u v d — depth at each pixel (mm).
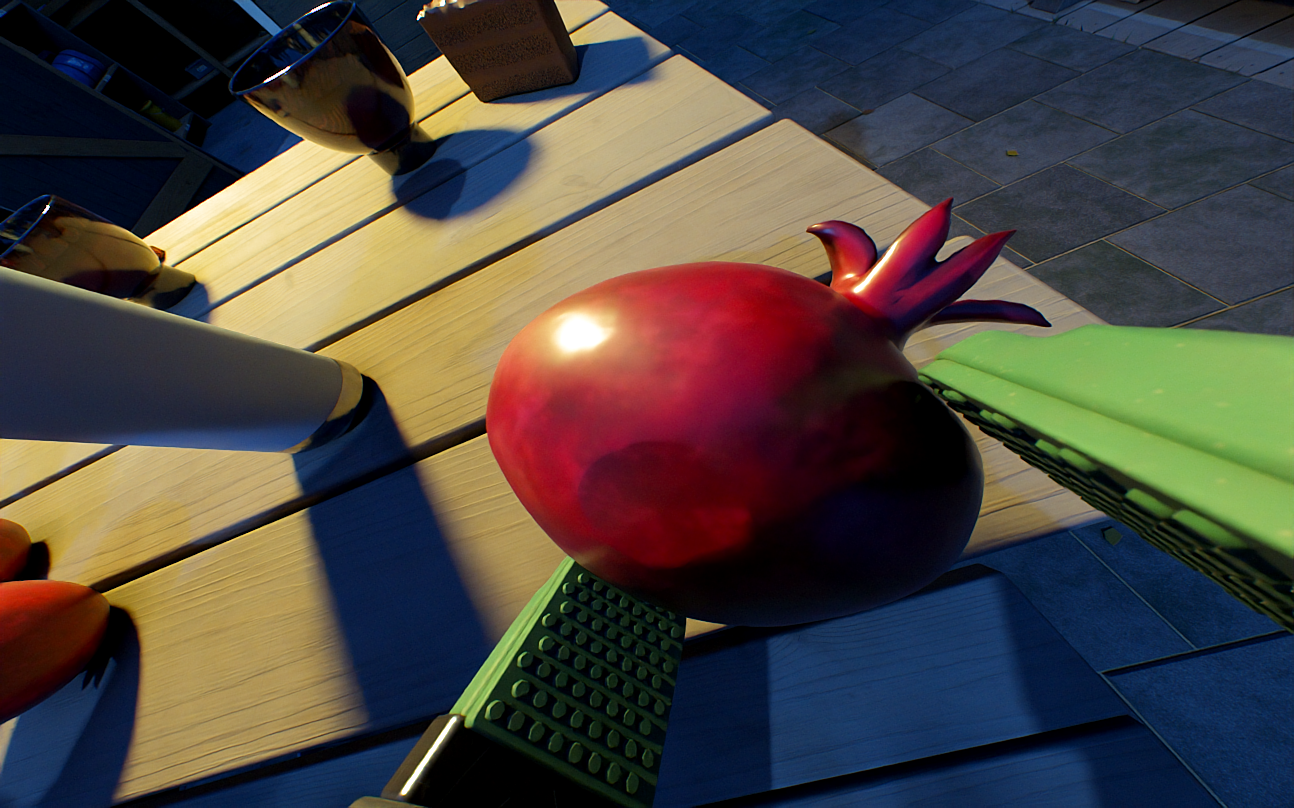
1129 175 827
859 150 1078
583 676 66
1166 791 254
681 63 250
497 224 243
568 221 228
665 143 223
